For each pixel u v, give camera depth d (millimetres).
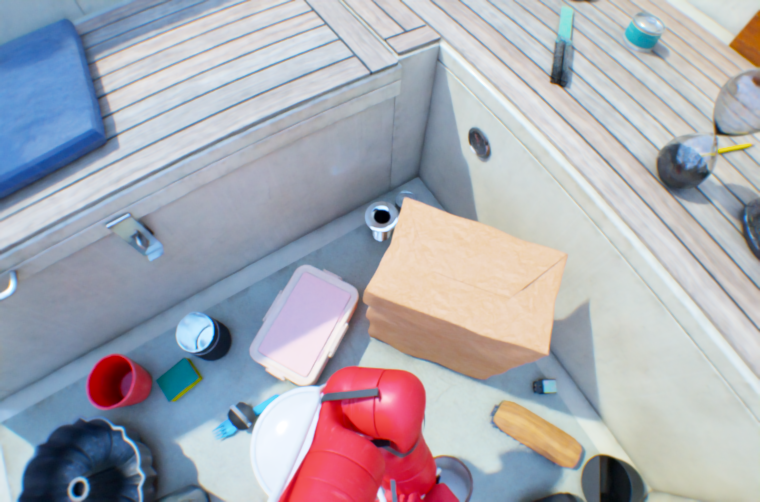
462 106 692
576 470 715
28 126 490
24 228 470
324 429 319
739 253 475
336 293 806
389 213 884
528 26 674
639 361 578
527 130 573
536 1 714
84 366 783
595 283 596
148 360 795
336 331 773
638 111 586
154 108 567
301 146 676
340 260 912
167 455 712
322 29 653
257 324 840
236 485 695
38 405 739
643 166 537
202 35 647
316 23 661
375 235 921
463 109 694
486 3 702
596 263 573
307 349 753
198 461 711
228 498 683
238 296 867
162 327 830
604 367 673
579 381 777
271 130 580
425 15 677
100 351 799
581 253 595
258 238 836
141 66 611
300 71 603
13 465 683
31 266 502
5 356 640
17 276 499
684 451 565
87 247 564
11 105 507
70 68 556
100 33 657
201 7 686
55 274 565
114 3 712
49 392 754
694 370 480
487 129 661
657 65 643
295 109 576
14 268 486
